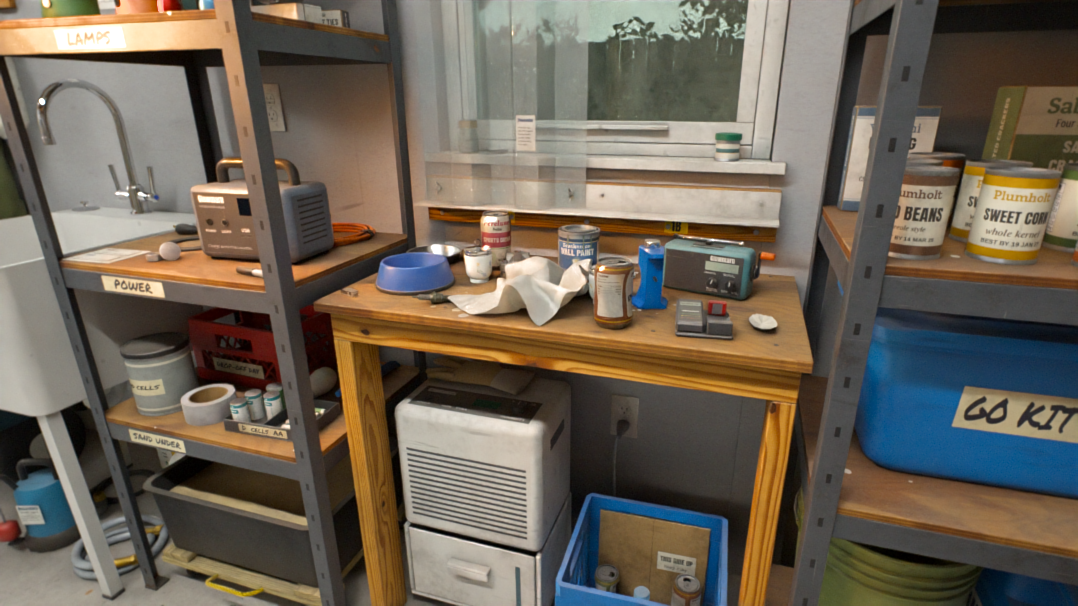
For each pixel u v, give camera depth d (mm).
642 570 1430
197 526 1409
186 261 1203
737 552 1519
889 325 821
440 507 1303
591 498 1410
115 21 964
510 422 1189
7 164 1844
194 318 1463
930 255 747
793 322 989
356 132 1462
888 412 887
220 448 1237
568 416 1364
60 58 1192
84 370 1288
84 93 1693
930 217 729
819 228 1124
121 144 1626
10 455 1792
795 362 847
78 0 1087
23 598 1471
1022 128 877
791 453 1327
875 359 877
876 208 705
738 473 1444
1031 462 851
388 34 1298
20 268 1191
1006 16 960
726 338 912
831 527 860
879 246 718
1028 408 818
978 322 837
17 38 1040
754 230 1210
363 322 1106
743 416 1391
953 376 829
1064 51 995
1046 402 807
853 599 1012
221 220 1164
